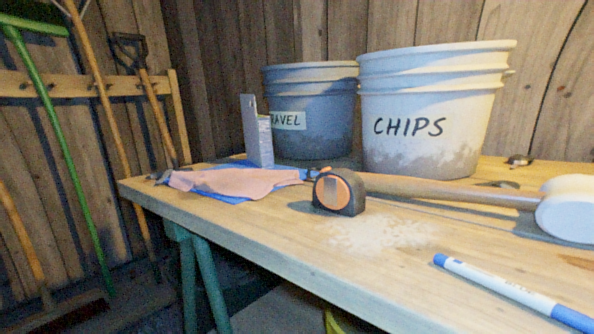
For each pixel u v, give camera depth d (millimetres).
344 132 761
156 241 1787
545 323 236
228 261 1454
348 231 383
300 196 513
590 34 638
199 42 1440
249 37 1218
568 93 666
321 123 725
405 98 517
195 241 570
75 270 1522
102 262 1387
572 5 644
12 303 1400
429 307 250
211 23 1343
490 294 263
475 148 553
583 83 653
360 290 279
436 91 489
